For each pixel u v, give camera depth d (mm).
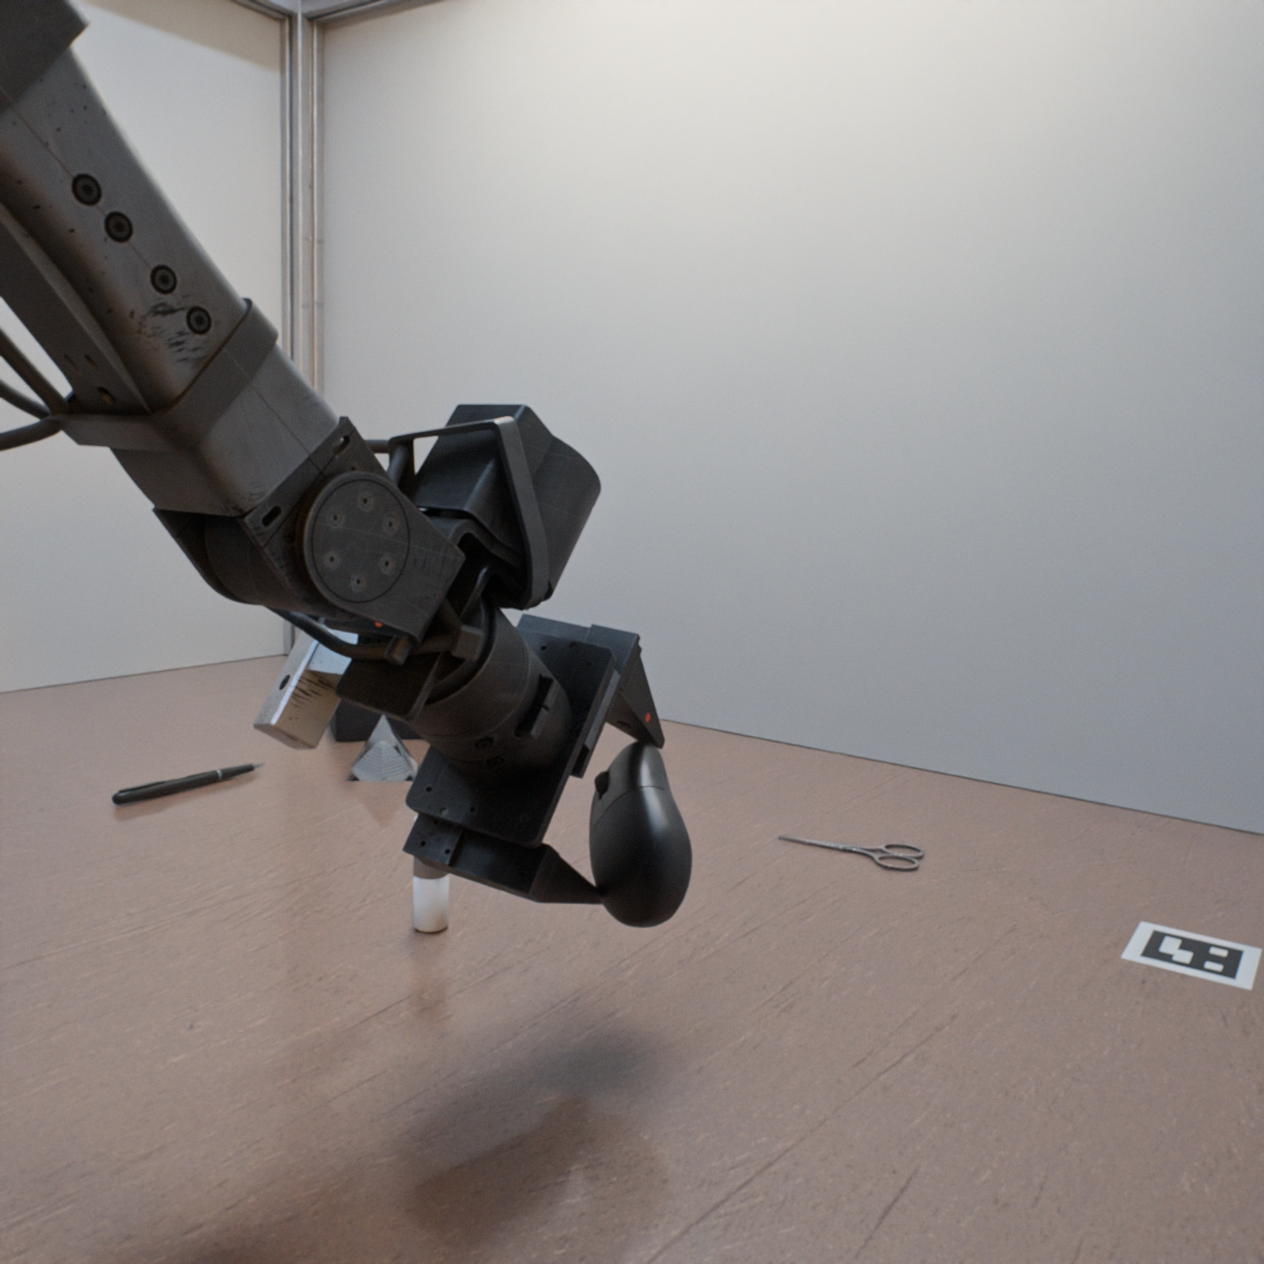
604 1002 616
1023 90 1012
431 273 1439
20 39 291
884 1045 582
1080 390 1010
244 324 351
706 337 1221
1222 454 951
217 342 347
